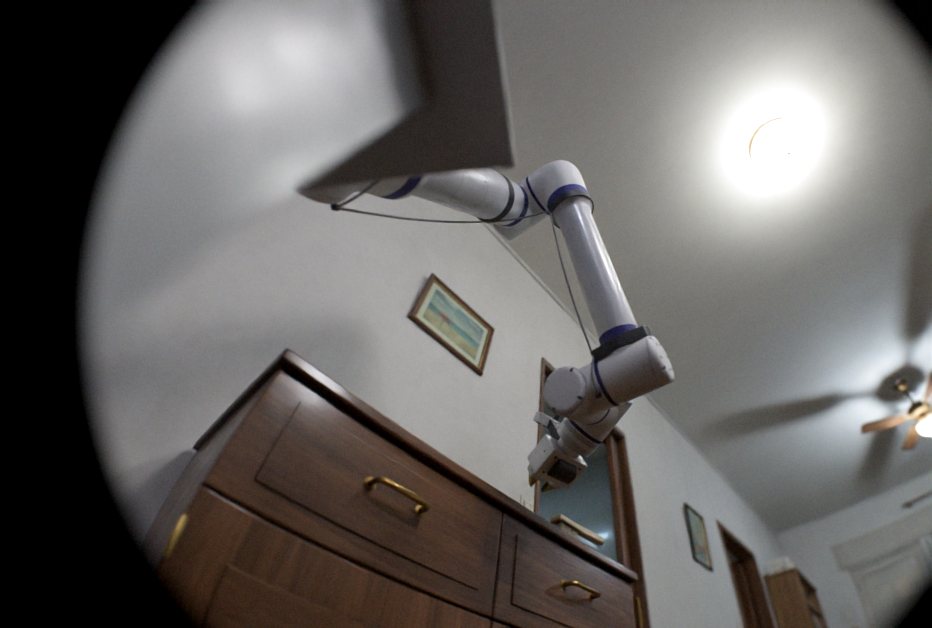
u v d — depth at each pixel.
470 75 0.353
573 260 0.935
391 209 1.817
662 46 1.944
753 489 4.308
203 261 0.982
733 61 1.963
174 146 0.111
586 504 3.424
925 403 2.959
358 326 1.324
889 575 3.814
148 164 0.101
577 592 0.845
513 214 1.018
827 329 2.969
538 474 0.905
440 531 0.660
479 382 1.695
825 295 2.789
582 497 3.502
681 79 2.032
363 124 0.238
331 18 0.199
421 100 0.339
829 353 3.111
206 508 0.414
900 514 4.151
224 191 0.133
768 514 4.653
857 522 4.438
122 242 0.094
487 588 0.675
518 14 1.881
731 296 2.823
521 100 2.126
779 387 3.349
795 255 2.612
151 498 0.650
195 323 0.895
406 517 0.624
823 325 2.948
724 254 2.631
